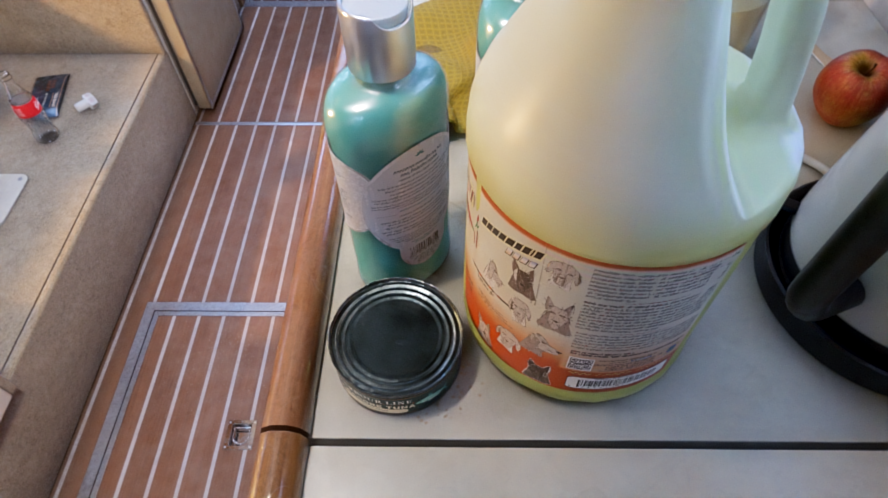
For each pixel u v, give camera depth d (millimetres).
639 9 199
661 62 201
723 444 366
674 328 300
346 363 360
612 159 216
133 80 1474
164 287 1386
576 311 282
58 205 1233
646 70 203
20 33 1489
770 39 238
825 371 387
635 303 269
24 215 1218
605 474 350
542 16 227
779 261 422
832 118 508
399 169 324
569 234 240
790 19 221
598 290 264
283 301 1361
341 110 296
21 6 1428
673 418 369
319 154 484
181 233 1480
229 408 1211
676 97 204
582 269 255
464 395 379
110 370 1263
